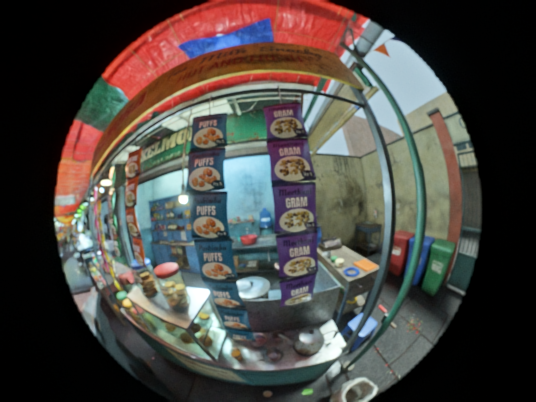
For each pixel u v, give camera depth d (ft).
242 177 9.292
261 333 1.572
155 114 2.311
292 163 0.649
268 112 0.659
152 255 8.155
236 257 8.797
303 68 0.560
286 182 0.676
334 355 0.788
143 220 7.703
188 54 0.759
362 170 9.374
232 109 4.444
